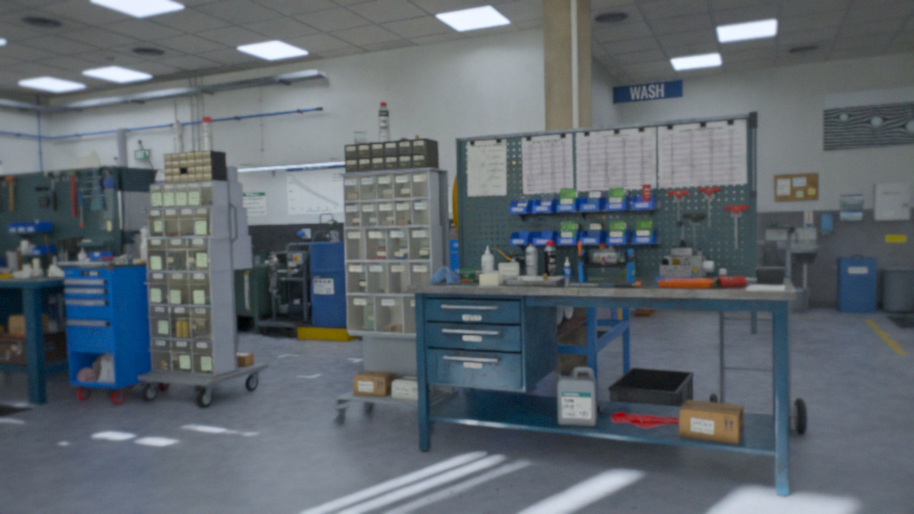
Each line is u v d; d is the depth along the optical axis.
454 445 3.727
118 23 6.422
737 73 9.195
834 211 8.826
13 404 4.917
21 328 4.996
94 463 3.598
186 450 3.768
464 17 6.467
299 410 4.533
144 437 4.030
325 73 7.916
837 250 8.838
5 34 6.698
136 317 4.901
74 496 3.153
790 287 2.984
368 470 3.379
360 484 3.198
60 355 5.173
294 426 4.168
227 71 8.433
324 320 7.364
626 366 5.085
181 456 3.669
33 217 5.804
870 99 8.574
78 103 9.295
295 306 7.928
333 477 3.297
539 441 3.759
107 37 6.867
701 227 3.633
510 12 6.369
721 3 6.280
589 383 3.362
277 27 6.656
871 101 8.570
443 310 3.528
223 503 3.020
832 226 8.845
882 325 7.420
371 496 3.052
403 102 7.553
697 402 3.295
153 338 4.941
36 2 5.801
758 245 8.676
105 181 5.303
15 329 5.036
